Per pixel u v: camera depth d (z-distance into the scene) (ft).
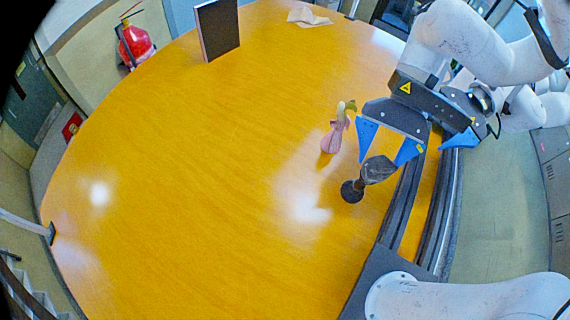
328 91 1.665
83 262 0.793
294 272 1.144
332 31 2.150
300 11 1.957
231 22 1.363
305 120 1.506
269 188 1.281
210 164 1.260
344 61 1.894
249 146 1.352
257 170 1.306
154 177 1.151
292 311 1.065
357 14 7.715
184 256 1.045
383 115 0.872
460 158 5.735
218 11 1.135
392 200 1.374
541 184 2.185
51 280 1.600
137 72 1.432
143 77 1.418
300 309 1.077
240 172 1.280
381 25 7.813
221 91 1.478
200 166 1.242
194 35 1.756
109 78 1.456
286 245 1.187
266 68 1.653
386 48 2.245
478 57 0.415
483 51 0.381
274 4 2.336
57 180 0.857
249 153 1.335
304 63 1.762
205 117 1.370
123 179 1.088
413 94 0.596
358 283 1.038
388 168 1.010
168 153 1.225
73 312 1.793
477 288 0.473
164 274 0.978
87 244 0.852
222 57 1.638
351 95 1.702
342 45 2.031
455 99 0.870
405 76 0.555
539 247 1.876
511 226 2.803
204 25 1.162
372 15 7.445
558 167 1.523
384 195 1.415
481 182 4.325
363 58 1.996
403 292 0.817
